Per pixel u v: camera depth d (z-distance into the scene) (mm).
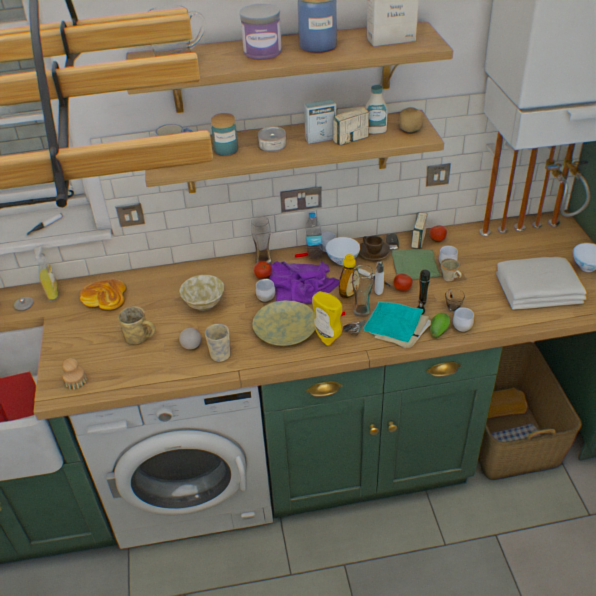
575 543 2731
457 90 2394
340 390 2356
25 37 897
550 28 1985
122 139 2292
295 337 2331
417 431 2594
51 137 732
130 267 2625
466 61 2329
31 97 816
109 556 2770
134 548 2792
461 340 2301
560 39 2012
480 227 2746
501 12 2151
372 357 2261
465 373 2414
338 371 2264
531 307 2390
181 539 2815
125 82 825
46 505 2497
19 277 2565
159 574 2708
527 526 2796
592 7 1964
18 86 805
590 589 2590
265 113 2328
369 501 2912
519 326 2338
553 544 2733
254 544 2789
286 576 2688
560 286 2374
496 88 2277
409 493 2932
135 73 821
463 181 2637
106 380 2230
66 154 737
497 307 2410
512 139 2225
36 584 2690
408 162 2541
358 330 2323
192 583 2676
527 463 2895
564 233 2701
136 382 2219
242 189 2494
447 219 2739
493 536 2771
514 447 2786
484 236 2703
